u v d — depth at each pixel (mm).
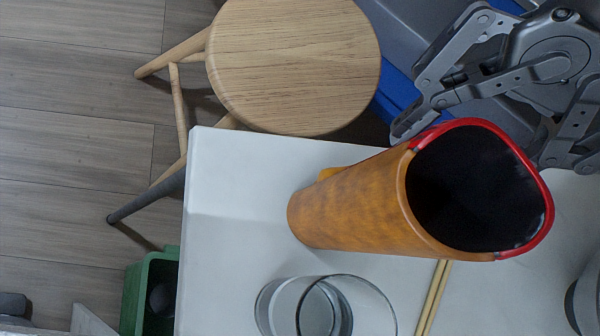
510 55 317
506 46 318
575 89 311
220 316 487
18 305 1166
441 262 491
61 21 1331
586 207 505
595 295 409
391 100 1071
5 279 1219
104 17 1333
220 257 496
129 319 1052
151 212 1247
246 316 487
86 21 1331
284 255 497
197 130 518
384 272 494
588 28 292
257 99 828
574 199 507
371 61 839
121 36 1324
